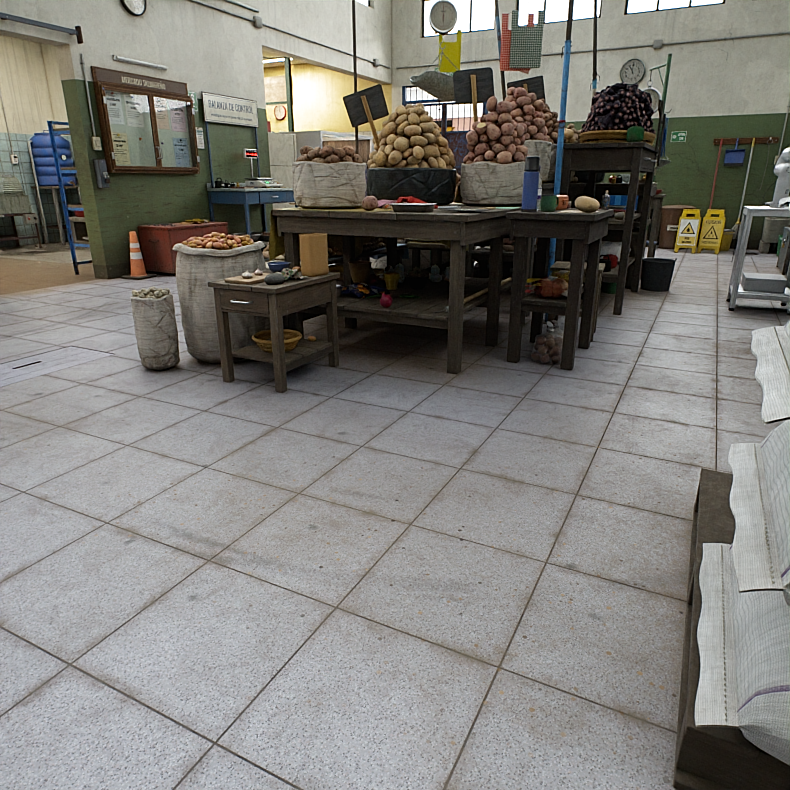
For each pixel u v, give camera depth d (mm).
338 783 986
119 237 6011
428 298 3448
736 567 828
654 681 1187
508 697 1150
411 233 2913
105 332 3899
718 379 2992
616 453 2179
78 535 1673
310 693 1159
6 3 4768
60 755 1033
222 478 1993
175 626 1332
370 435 2330
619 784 985
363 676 1199
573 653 1257
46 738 1065
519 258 3070
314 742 1058
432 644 1281
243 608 1388
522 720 1101
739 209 8549
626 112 4142
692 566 1509
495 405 2642
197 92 6605
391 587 1461
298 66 11021
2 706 1129
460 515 1775
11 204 8249
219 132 6982
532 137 4080
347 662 1233
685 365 3217
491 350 3497
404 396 2751
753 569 810
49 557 1575
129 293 5240
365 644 1281
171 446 2232
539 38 4816
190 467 2069
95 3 5418
